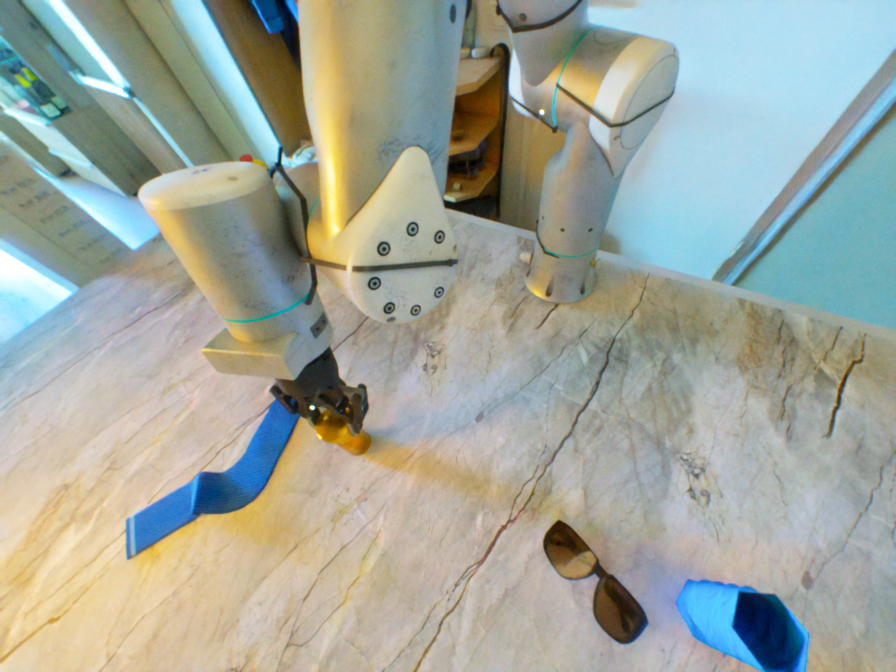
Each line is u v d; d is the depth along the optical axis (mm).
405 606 465
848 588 429
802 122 1037
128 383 719
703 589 407
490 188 1832
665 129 1228
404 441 590
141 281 896
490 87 1426
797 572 442
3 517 590
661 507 497
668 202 1419
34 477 625
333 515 537
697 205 1370
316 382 403
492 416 598
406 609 463
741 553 459
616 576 459
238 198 259
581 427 572
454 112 1470
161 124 1968
